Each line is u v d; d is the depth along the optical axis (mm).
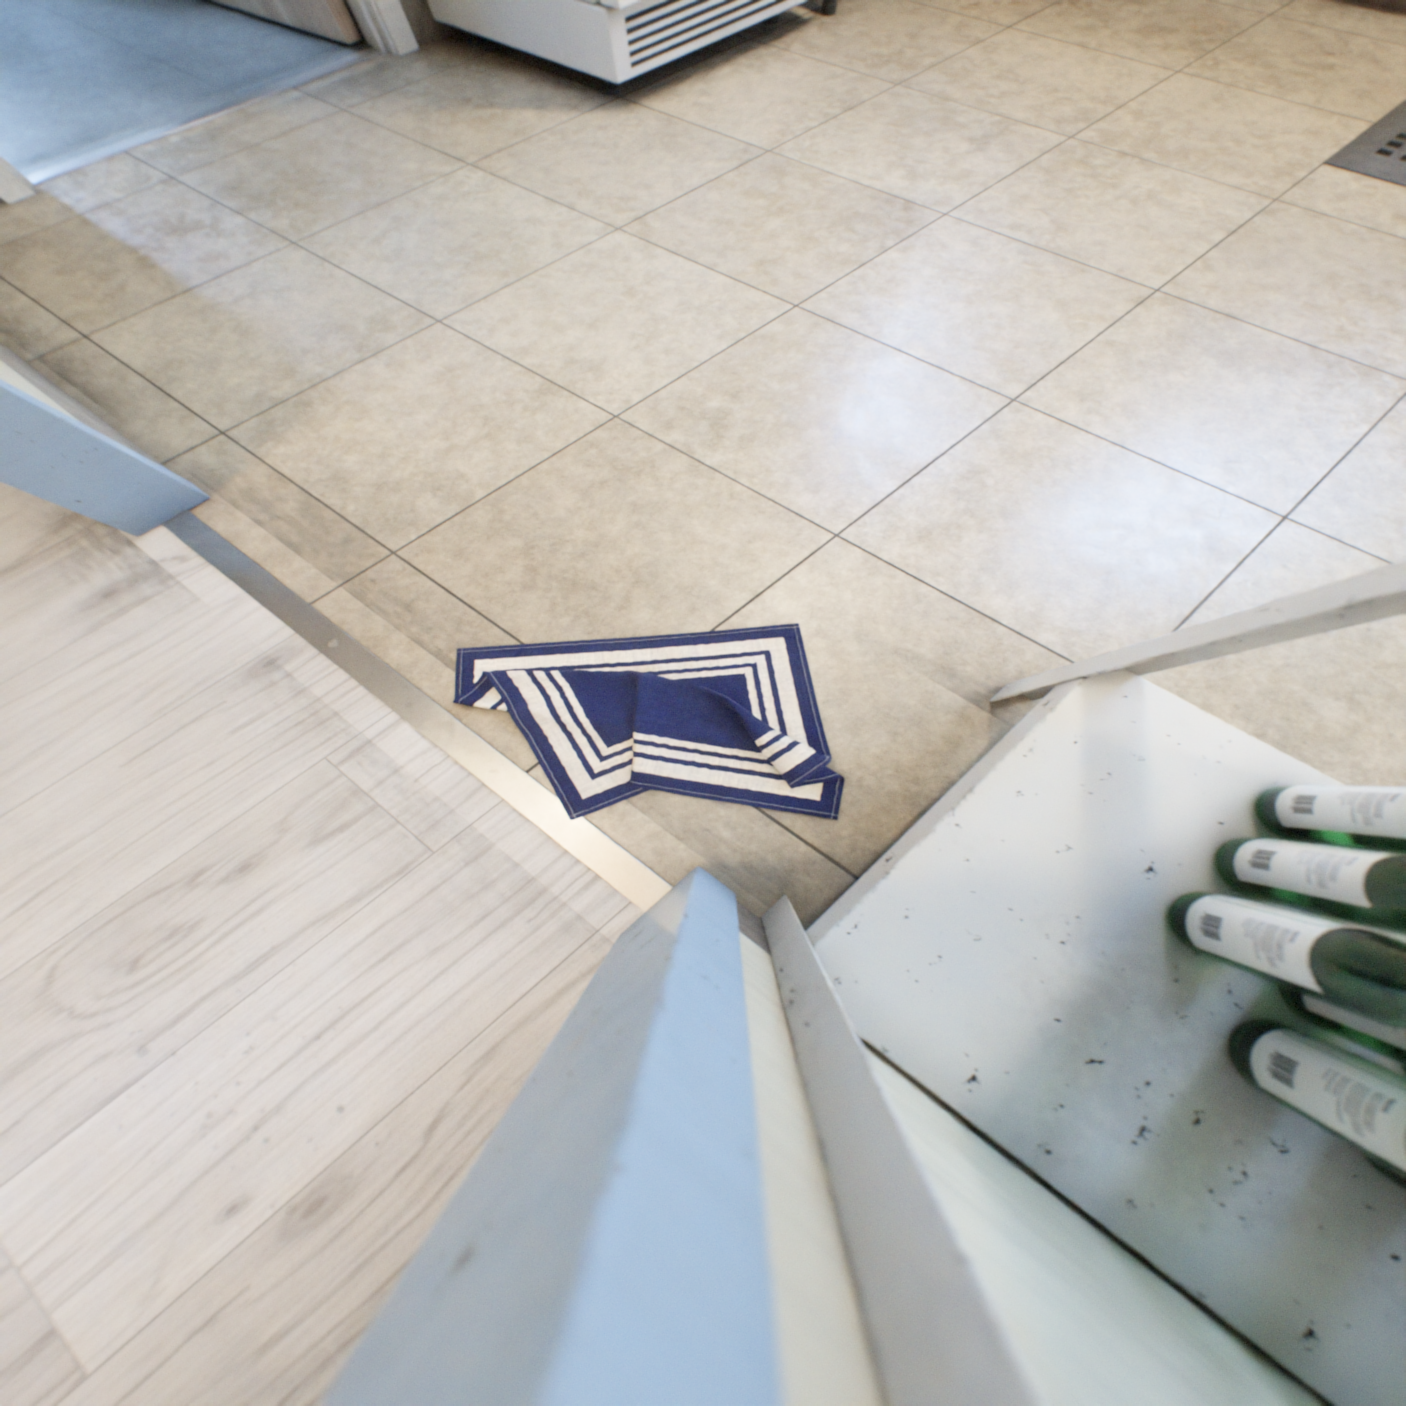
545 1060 210
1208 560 500
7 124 842
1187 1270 233
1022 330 620
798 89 831
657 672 467
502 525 532
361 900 405
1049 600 488
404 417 590
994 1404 81
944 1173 193
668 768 428
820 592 496
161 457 575
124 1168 347
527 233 709
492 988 381
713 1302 84
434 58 893
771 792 426
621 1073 134
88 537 537
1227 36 864
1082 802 307
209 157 794
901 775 431
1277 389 578
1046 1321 147
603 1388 65
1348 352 596
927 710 451
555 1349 67
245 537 533
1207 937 258
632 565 511
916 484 540
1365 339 603
